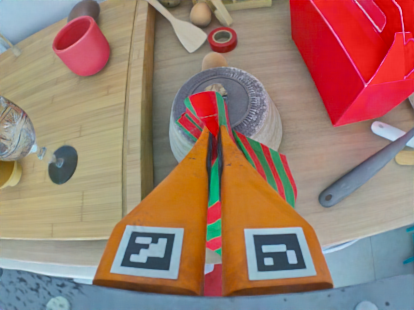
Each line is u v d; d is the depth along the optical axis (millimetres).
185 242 71
